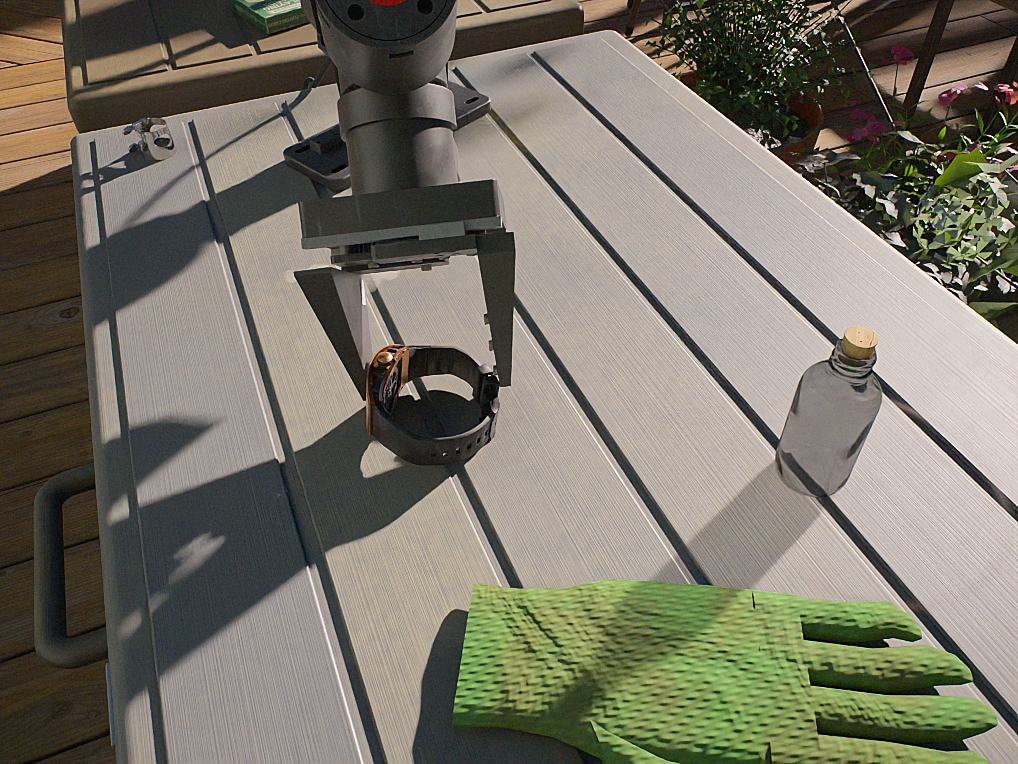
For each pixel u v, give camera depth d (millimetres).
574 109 756
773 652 365
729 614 379
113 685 381
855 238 609
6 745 935
